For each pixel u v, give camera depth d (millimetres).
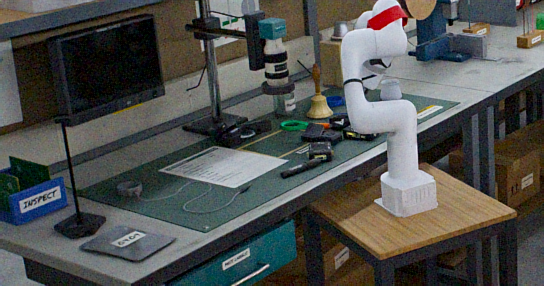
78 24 2757
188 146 2811
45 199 2382
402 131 2516
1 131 2607
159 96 2776
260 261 2401
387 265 2356
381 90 3156
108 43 2605
